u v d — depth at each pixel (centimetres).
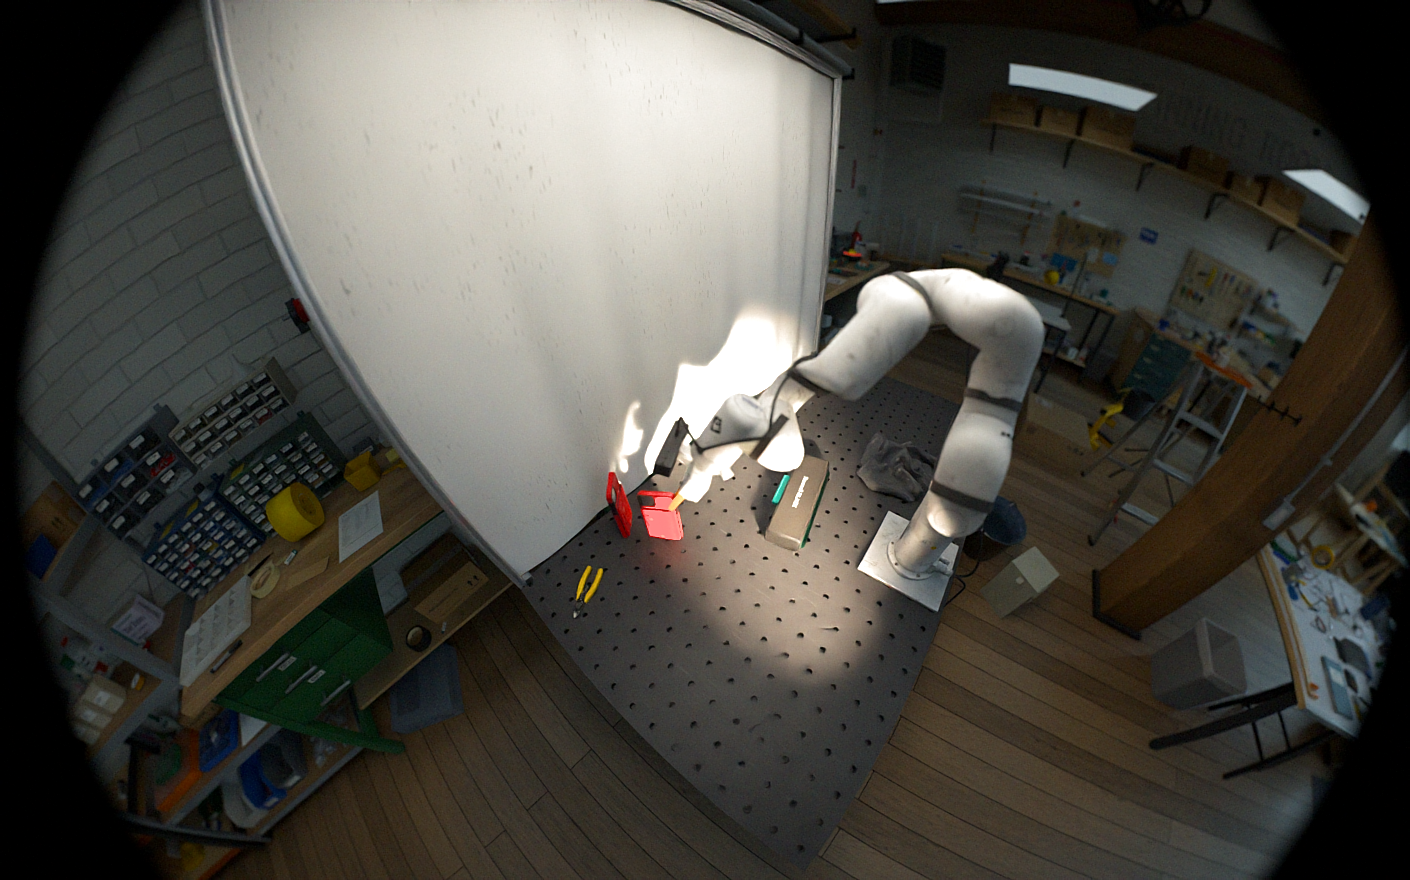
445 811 72.2
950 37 188.3
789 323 120.5
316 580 52.9
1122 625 99.2
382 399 37.0
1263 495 41.2
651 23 36.2
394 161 25.2
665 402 86.3
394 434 38.1
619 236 55.7
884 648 56.5
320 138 17.4
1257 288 107.5
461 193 33.8
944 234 333.6
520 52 27.5
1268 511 39.3
